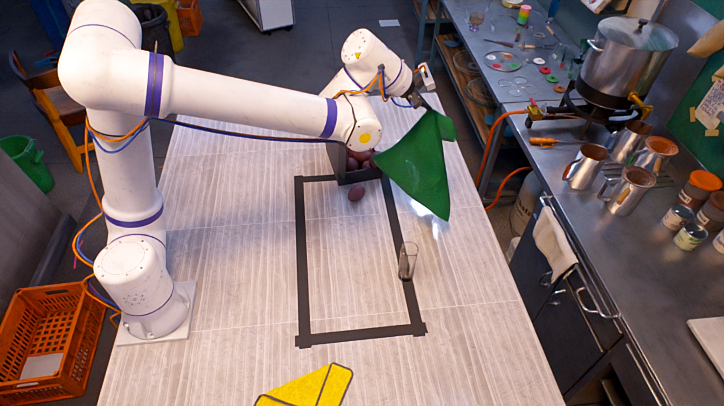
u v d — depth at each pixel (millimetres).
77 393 2016
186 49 4280
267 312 1409
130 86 824
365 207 1725
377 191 1785
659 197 1802
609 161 1943
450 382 1266
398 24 4709
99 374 2129
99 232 2724
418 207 1729
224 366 1288
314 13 4862
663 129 1977
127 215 1211
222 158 1908
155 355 1307
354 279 1498
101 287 2458
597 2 2329
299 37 4480
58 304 2289
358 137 1075
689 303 1467
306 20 4743
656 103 2006
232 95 923
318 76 3983
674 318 1428
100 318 2306
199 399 1224
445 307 1430
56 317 2316
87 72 788
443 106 3693
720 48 1572
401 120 2113
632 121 1882
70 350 2002
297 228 1647
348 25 4677
